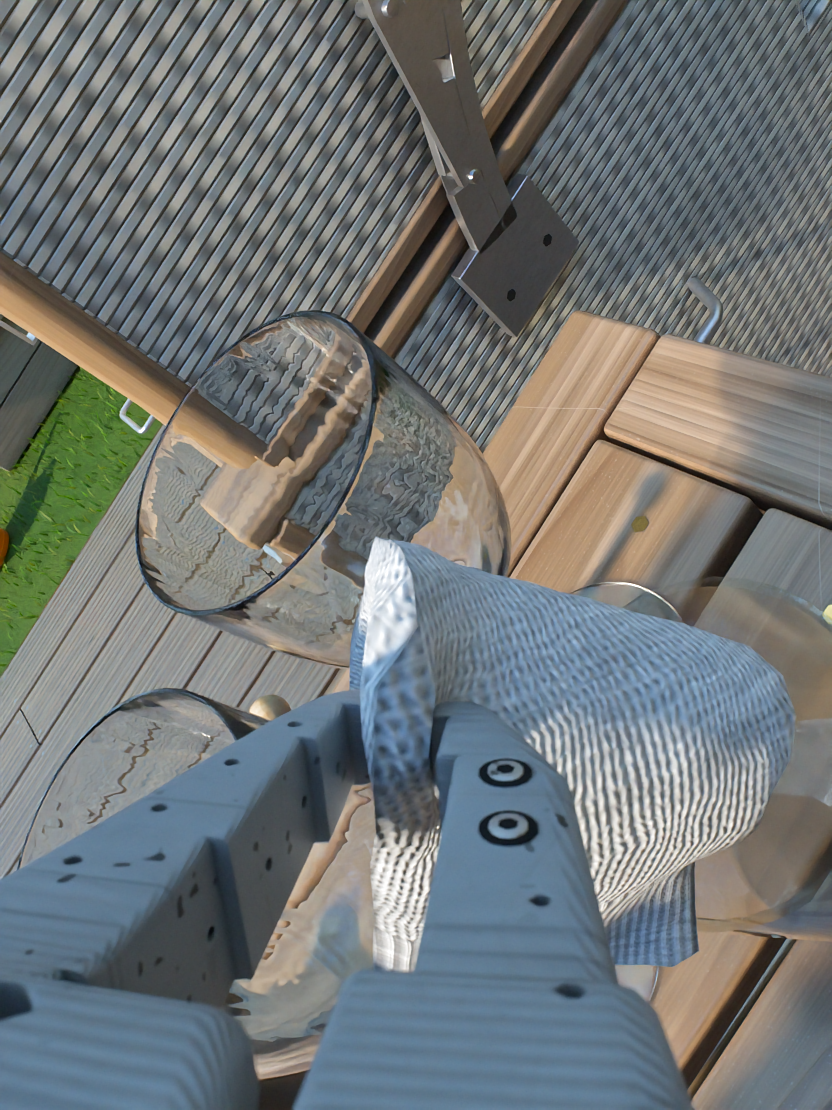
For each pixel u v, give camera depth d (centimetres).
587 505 35.4
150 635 178.9
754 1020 25.3
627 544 33.6
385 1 53.2
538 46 63.9
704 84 74.5
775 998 25.2
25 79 47.2
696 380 34.5
